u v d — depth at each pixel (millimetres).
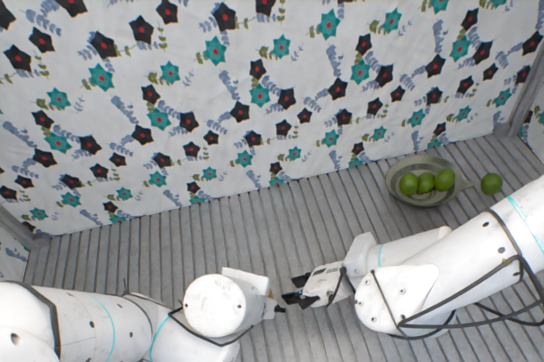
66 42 801
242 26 845
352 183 1246
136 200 1201
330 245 1120
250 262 1111
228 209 1233
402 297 460
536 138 1180
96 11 767
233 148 1111
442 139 1251
